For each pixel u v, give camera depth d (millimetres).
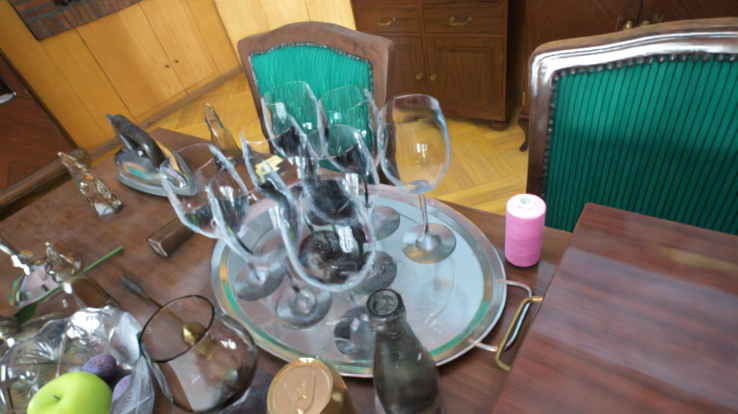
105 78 2846
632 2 1343
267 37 911
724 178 519
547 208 693
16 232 825
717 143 506
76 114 2759
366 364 446
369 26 2151
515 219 454
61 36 2587
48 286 647
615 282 353
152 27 3011
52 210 864
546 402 292
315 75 850
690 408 271
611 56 546
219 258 619
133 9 2880
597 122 572
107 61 2830
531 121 641
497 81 1940
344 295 527
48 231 803
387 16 2051
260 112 1040
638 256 368
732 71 479
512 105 2084
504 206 1699
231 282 587
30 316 600
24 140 2208
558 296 354
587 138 589
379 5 2037
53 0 2800
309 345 481
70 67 2666
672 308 326
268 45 919
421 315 481
